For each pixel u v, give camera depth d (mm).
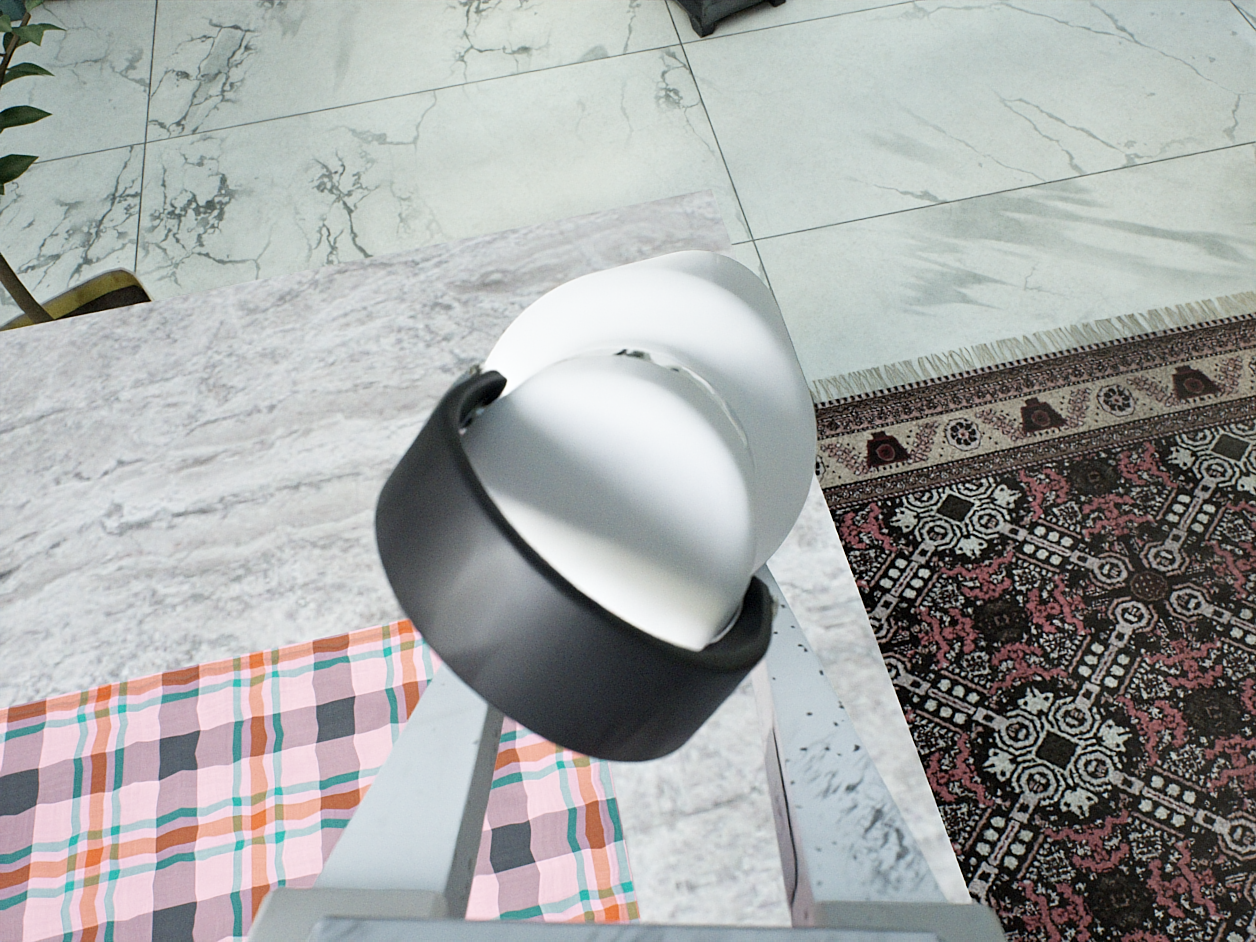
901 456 1485
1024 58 1941
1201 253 1662
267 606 674
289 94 2018
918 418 1518
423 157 1898
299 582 682
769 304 247
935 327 1615
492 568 95
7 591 692
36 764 626
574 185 1834
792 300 1662
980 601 1360
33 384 787
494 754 166
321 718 631
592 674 96
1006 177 1779
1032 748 1254
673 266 193
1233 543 1381
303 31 2124
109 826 604
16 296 1193
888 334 1614
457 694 161
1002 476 1458
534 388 127
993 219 1729
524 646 95
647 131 1898
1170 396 1511
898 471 1472
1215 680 1285
